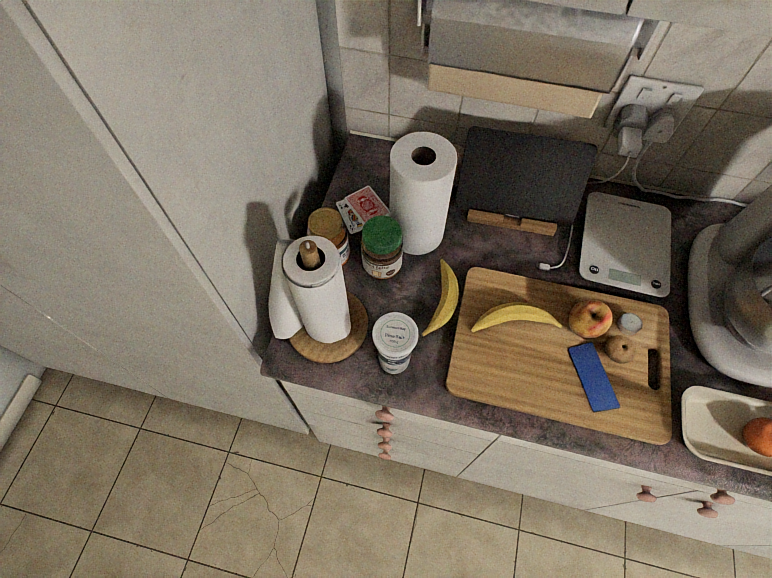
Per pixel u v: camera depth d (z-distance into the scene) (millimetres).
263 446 1678
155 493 1607
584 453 820
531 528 1562
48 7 361
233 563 1514
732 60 797
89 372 1598
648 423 817
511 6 680
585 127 979
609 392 839
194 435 1695
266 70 737
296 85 866
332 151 1180
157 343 1039
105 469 1642
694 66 820
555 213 988
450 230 1015
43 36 365
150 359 1195
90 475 1633
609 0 461
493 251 991
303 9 824
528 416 836
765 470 769
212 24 572
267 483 1623
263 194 826
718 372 873
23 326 1221
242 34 644
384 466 1649
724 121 894
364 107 1074
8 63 380
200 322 838
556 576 1500
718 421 828
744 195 1030
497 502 1597
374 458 1660
